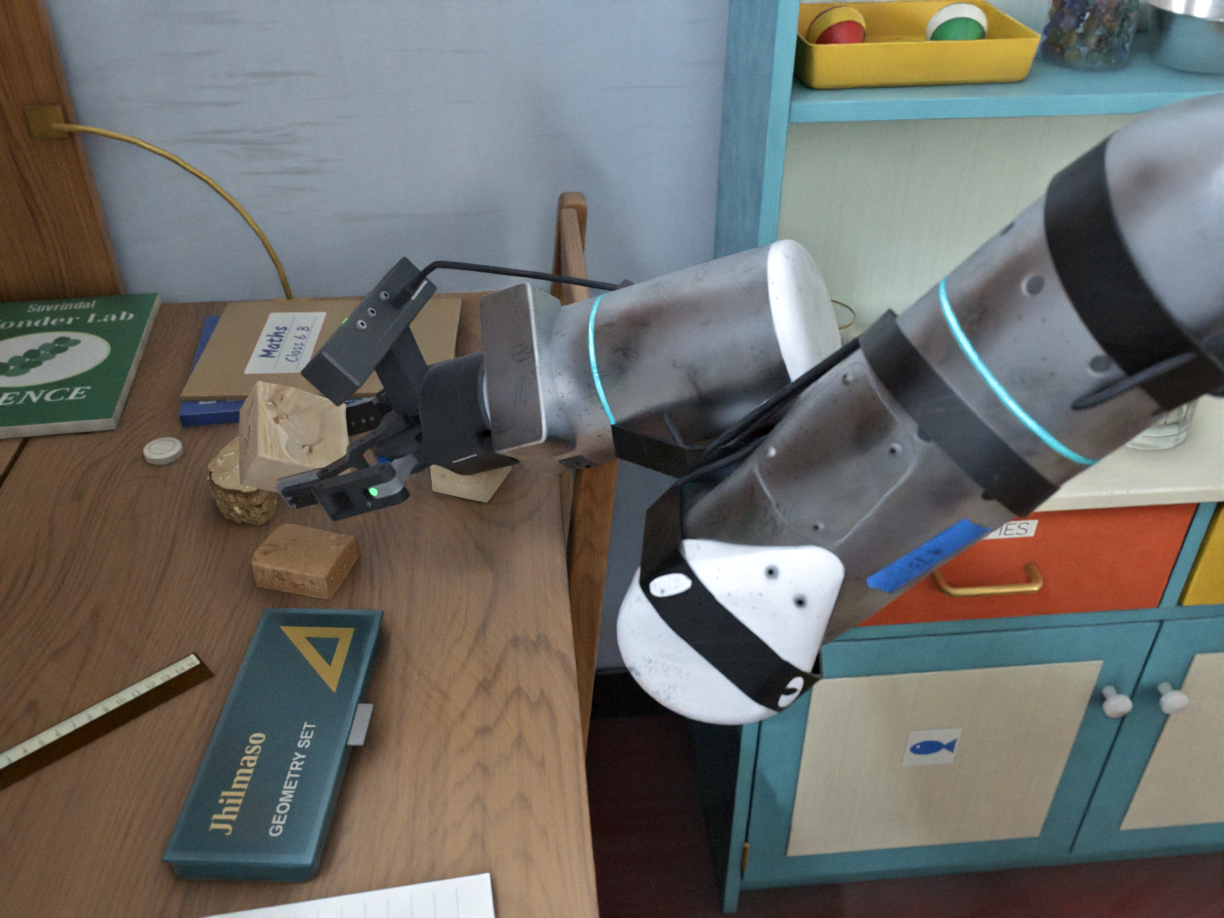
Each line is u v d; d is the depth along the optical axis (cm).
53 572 81.9
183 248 118.7
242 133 112.2
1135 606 114.7
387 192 117.2
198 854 60.2
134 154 112.4
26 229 110.7
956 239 124.5
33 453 94.2
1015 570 110.0
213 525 86.4
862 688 118.0
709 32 110.7
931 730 123.0
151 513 87.6
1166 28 100.1
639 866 146.4
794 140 116.0
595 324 62.8
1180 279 40.3
